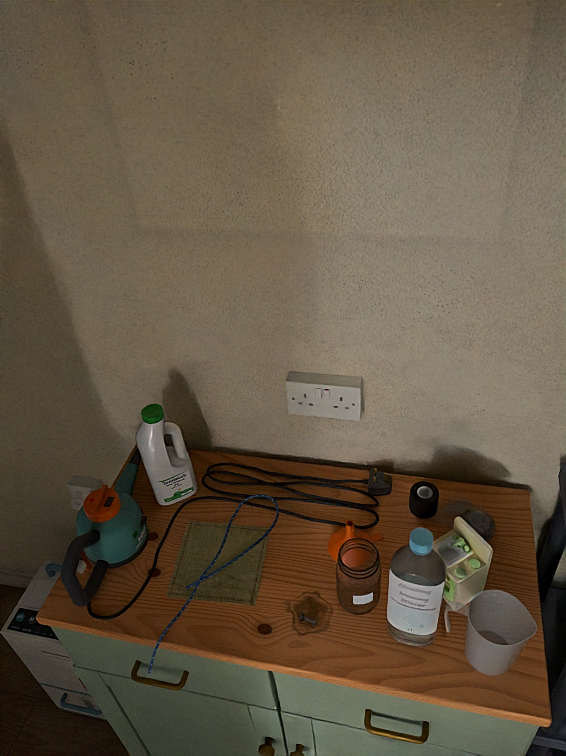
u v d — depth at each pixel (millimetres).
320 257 1007
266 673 1017
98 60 882
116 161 980
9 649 1931
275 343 1149
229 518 1216
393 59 792
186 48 843
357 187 915
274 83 846
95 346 1266
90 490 1565
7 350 1338
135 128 936
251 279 1067
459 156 852
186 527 1206
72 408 1418
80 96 923
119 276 1131
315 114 860
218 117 895
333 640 1004
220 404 1293
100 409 1396
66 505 1705
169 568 1136
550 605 1356
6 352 1343
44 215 1081
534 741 1171
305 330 1112
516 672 942
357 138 868
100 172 999
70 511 1721
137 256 1092
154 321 1183
